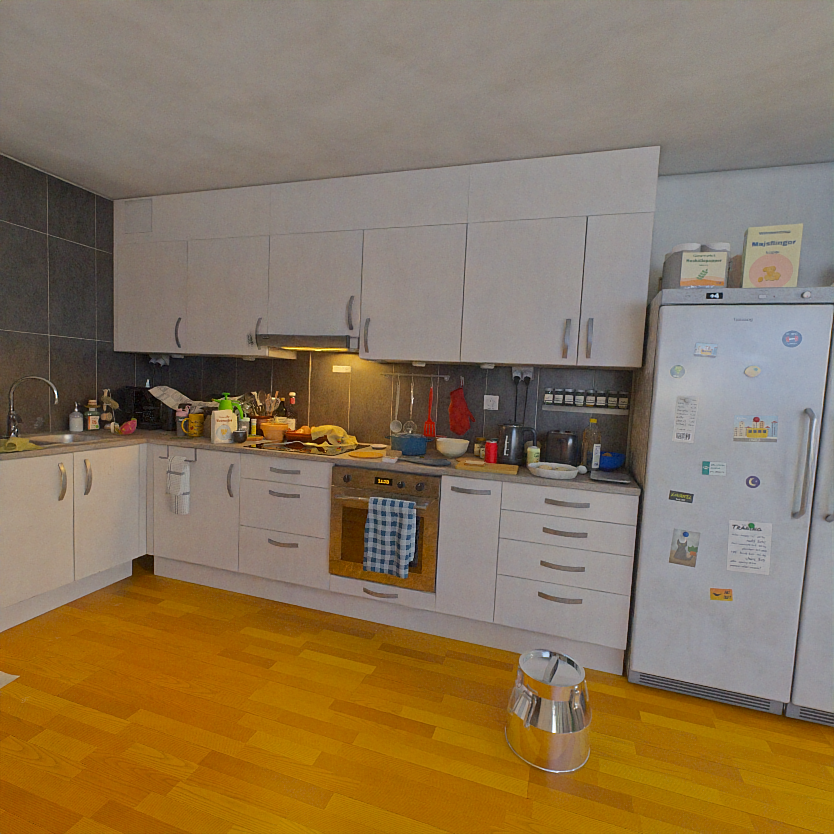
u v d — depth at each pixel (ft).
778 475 6.101
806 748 5.858
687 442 6.402
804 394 5.964
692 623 6.514
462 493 7.584
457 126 6.938
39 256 9.223
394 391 9.932
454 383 9.520
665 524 6.547
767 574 6.201
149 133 7.566
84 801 4.673
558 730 5.250
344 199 8.851
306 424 10.634
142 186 9.740
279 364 10.760
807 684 6.136
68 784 4.856
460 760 5.411
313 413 10.562
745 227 7.861
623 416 8.581
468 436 9.495
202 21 5.115
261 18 5.032
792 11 4.618
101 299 10.483
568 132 6.957
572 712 5.336
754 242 6.563
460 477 7.579
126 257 10.555
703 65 5.424
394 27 5.070
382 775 5.153
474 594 7.620
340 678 6.801
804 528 6.047
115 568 9.499
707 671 6.491
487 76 5.794
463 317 8.277
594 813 4.810
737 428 6.211
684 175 8.090
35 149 8.312
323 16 4.964
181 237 10.064
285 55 5.590
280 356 10.020
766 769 5.492
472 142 7.370
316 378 10.487
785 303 6.010
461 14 4.850
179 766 5.144
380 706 6.251
